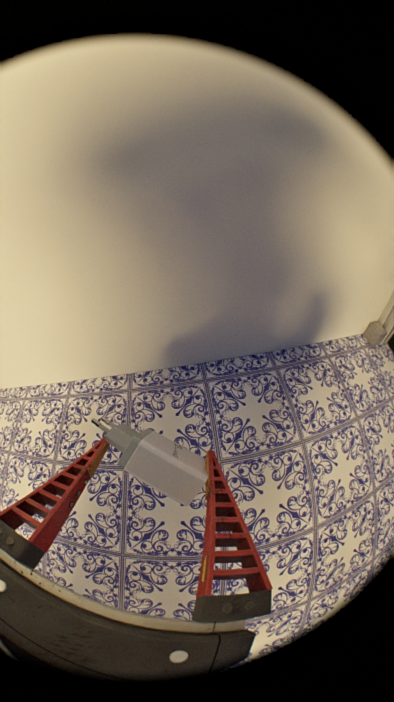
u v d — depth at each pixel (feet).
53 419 0.945
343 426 0.447
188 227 0.422
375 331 0.488
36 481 0.725
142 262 0.518
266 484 0.478
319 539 0.225
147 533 0.493
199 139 0.219
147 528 0.507
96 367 0.962
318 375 0.637
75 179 0.316
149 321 0.707
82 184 0.329
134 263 0.522
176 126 0.198
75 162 0.278
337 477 0.344
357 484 0.264
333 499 0.299
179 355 0.865
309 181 0.210
